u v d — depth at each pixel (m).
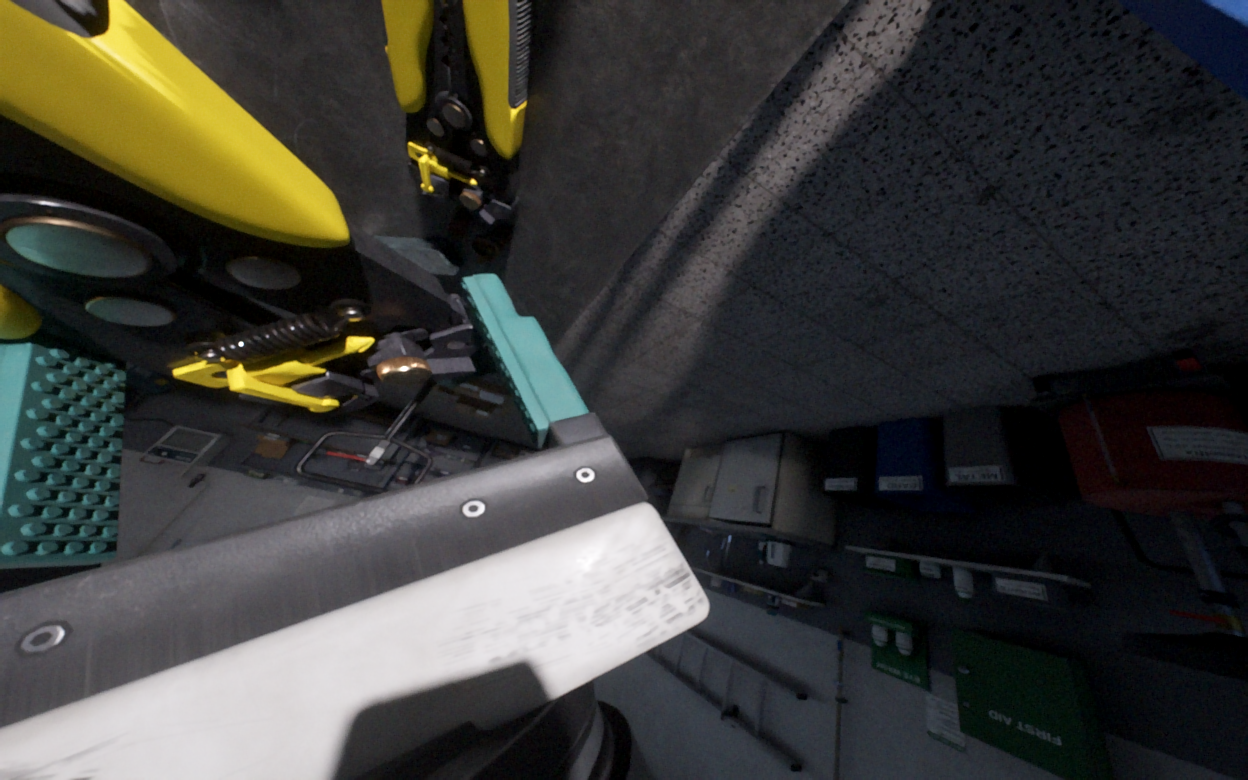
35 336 0.076
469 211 0.297
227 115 0.057
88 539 0.070
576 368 2.331
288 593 0.052
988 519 1.842
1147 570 1.382
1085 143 0.727
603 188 0.277
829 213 0.981
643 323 1.677
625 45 0.193
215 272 0.077
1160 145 0.705
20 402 0.069
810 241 1.075
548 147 0.255
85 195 0.059
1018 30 0.607
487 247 0.352
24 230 0.056
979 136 0.753
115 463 0.081
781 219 1.028
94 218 0.059
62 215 0.057
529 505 0.066
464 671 0.051
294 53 0.232
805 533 2.324
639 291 1.464
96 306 0.074
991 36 0.619
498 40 0.186
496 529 0.063
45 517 0.065
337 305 0.093
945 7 0.600
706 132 0.224
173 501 3.968
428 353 0.130
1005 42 0.622
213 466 4.197
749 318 1.477
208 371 0.101
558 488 0.069
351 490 4.552
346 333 0.108
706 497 2.907
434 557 0.059
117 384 0.089
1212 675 1.177
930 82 0.691
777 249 1.128
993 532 1.800
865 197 0.920
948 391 1.667
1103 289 1.019
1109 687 1.316
